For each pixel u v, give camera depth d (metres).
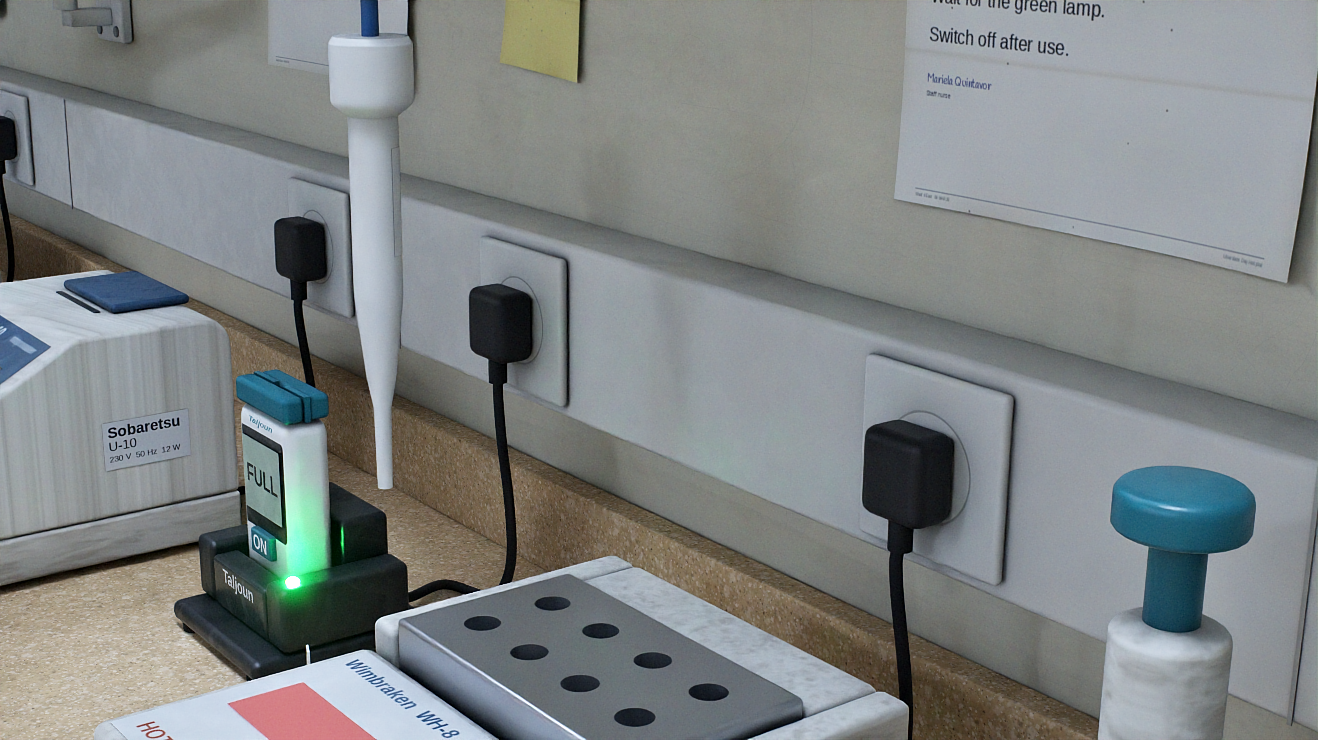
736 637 0.753
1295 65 0.644
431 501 1.194
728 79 0.910
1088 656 0.777
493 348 0.984
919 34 0.792
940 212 0.806
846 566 0.897
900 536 0.753
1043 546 0.721
